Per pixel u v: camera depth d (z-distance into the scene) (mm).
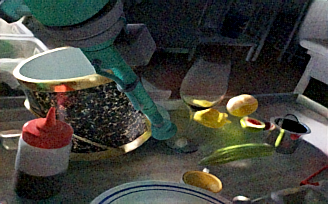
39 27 1319
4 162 675
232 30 4243
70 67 645
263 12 4609
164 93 1034
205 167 791
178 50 3772
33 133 555
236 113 1020
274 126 898
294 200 674
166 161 782
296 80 4141
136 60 389
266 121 1060
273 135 900
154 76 3395
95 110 629
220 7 4684
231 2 4720
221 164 801
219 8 4686
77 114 628
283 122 941
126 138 678
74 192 643
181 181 665
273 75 4134
